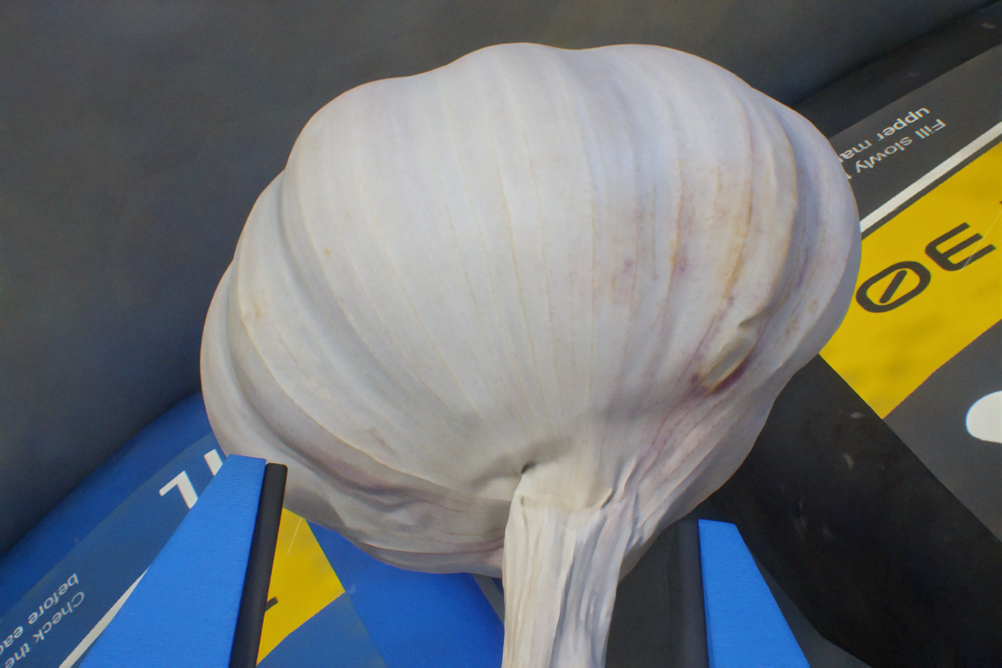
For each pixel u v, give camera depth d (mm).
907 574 371
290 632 381
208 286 439
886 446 383
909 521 373
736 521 430
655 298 223
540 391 224
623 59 236
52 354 435
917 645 377
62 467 445
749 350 230
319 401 229
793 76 460
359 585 383
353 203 224
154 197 429
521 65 230
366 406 228
